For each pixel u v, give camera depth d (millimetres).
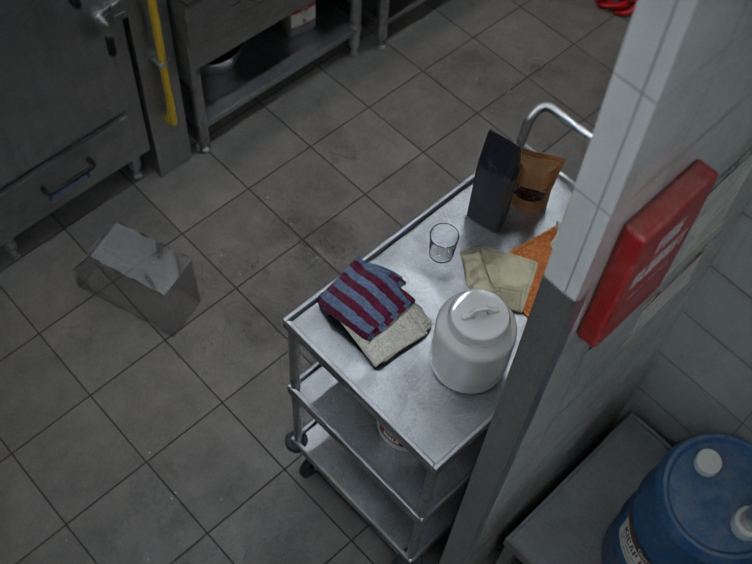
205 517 2788
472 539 2240
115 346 3077
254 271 3252
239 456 2895
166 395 2992
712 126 1253
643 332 2028
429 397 2071
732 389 2309
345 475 2665
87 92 2855
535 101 3727
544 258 2273
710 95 1140
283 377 3043
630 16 4024
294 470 2878
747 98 1300
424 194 3457
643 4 932
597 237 1213
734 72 1153
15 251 3220
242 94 3474
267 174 3477
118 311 3147
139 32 2882
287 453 2907
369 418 2400
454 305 1966
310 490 2847
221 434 2930
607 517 2523
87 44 2725
